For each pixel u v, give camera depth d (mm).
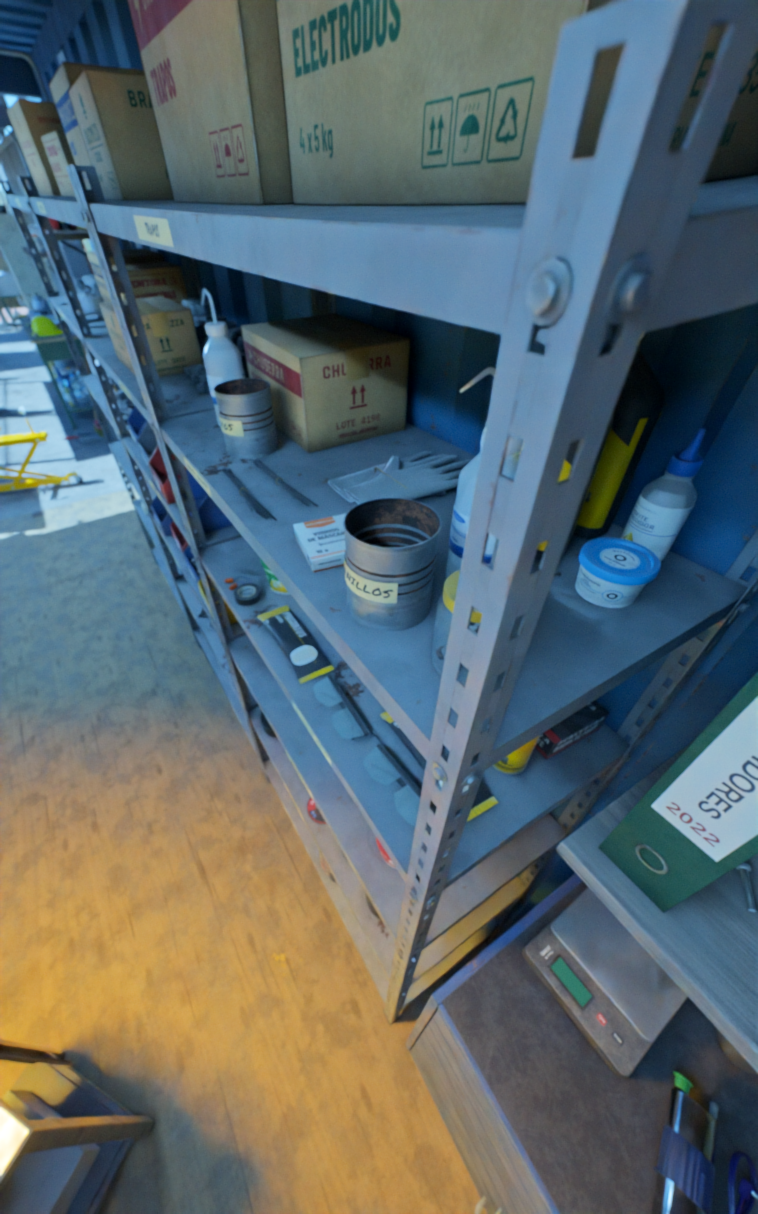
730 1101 724
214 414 1030
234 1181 1263
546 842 1008
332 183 447
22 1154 854
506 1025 781
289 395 839
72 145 1317
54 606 3029
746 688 298
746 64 134
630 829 434
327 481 774
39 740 2274
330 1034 1453
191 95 590
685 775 360
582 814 921
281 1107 1349
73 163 1563
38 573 3305
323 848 1377
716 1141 697
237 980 1557
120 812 1993
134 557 3422
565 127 143
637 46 125
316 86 419
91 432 5301
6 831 1951
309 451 858
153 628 2846
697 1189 632
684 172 143
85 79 901
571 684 444
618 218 140
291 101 452
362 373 813
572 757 760
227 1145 1305
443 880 592
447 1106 1123
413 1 324
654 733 735
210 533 1304
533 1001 802
